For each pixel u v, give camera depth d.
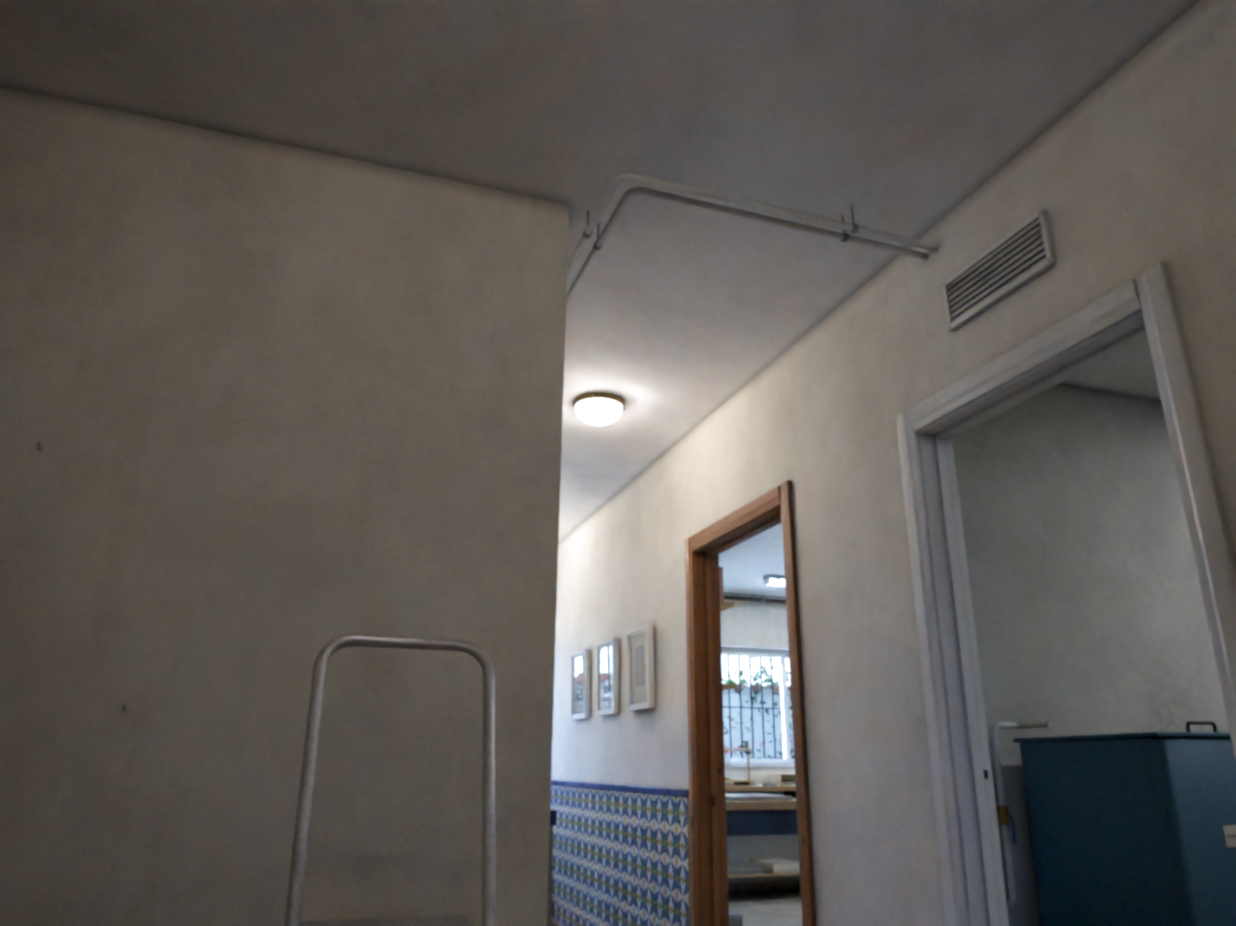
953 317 2.554
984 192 2.490
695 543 4.128
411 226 2.416
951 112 2.224
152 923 1.728
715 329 3.355
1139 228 1.969
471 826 1.987
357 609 2.052
